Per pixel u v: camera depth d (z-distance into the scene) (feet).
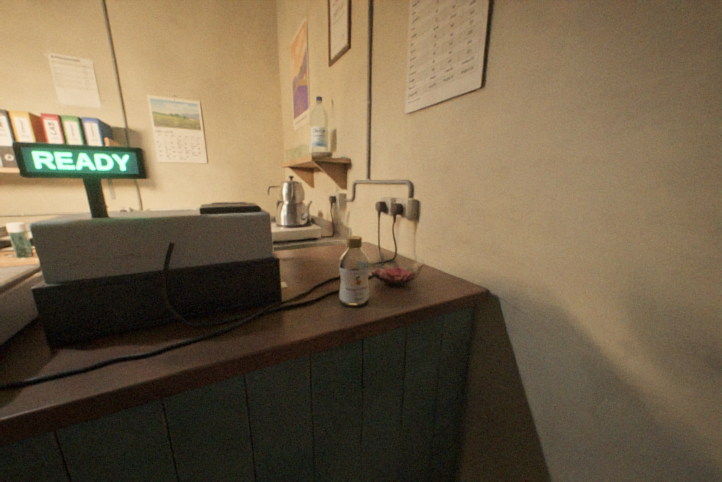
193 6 6.468
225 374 1.305
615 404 1.591
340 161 4.188
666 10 1.264
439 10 2.388
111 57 5.972
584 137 1.590
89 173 1.393
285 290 2.128
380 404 2.001
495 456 2.397
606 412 1.635
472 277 2.416
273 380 1.542
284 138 7.916
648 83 1.339
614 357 1.572
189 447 1.395
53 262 1.350
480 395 2.475
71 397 1.061
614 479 1.634
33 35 5.417
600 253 1.580
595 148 1.550
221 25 6.794
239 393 1.462
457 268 2.561
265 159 7.928
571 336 1.760
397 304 1.899
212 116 7.102
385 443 2.121
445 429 2.478
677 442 1.380
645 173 1.381
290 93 6.886
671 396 1.382
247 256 1.785
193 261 1.642
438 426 2.415
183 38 6.503
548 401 1.935
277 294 1.887
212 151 7.265
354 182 4.137
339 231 4.879
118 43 6.004
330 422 1.809
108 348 1.373
